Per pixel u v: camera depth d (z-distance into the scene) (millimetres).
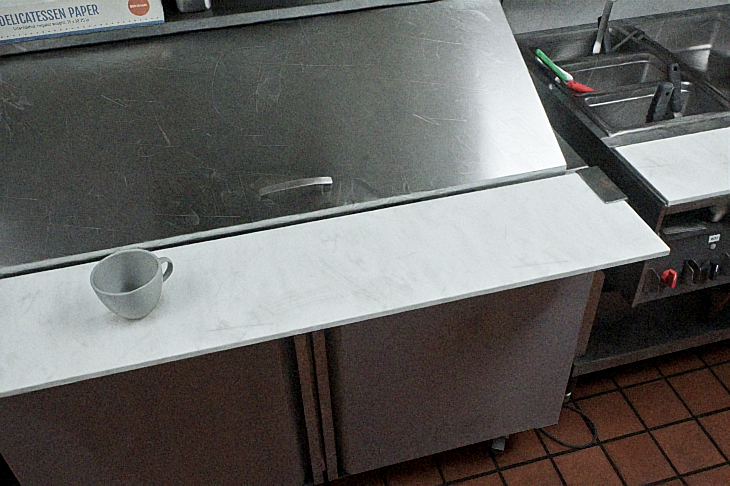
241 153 1290
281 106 1340
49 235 1189
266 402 1423
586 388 2095
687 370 2140
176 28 1372
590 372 1937
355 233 1231
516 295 1424
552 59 1989
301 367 1386
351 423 1544
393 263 1167
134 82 1330
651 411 2026
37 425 1291
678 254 1525
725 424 1985
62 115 1286
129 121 1295
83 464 1393
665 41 2055
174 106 1317
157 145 1280
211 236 1231
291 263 1173
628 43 1938
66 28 1316
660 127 1570
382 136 1335
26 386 985
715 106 1651
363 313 1079
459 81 1406
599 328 1998
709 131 1560
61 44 1333
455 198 1303
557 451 1932
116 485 1461
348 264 1168
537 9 1985
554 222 1241
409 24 1454
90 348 1037
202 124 1307
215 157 1281
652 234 1208
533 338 1529
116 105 1306
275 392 1412
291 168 1287
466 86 1403
